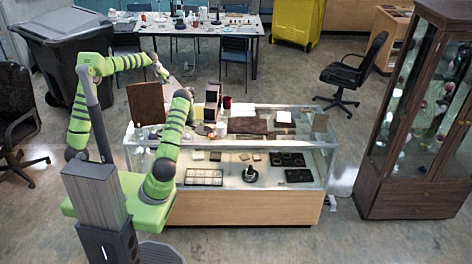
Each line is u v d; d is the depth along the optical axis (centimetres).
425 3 206.0
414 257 267.1
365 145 386.6
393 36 495.9
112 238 153.4
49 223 284.6
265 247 271.0
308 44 597.7
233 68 548.0
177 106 168.0
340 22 673.1
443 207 279.7
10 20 453.8
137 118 233.6
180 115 166.9
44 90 471.6
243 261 260.1
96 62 127.4
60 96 418.4
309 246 272.9
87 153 166.7
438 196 271.3
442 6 201.3
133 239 165.2
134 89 220.2
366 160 286.3
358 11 660.9
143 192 165.5
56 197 308.8
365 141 393.0
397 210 280.5
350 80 403.4
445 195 270.8
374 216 284.4
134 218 158.5
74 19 372.2
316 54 606.3
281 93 483.0
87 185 136.6
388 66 530.1
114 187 141.0
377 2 651.4
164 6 642.7
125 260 162.6
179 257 231.8
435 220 298.6
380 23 536.4
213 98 244.8
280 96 475.7
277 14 602.7
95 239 156.9
